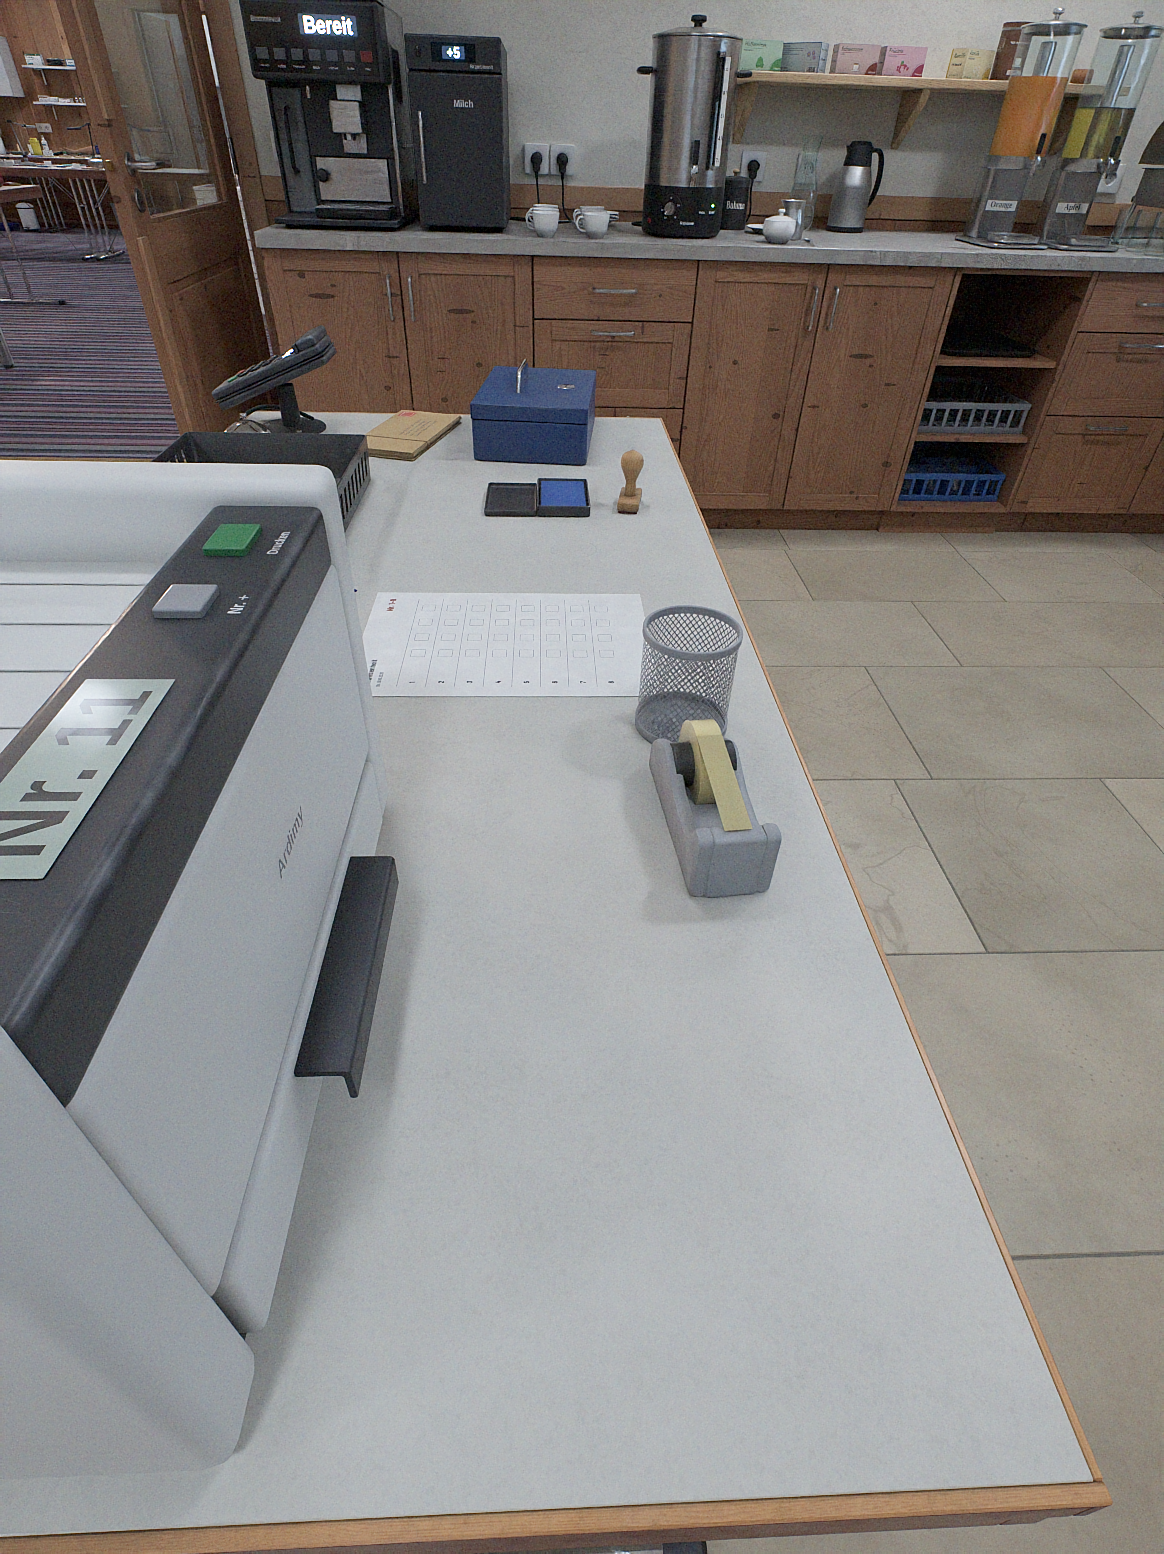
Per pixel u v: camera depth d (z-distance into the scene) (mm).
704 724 583
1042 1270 1039
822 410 2659
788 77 2458
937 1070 1259
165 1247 246
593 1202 388
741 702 735
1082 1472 314
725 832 517
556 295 2409
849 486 2827
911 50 2486
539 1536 299
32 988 188
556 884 551
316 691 409
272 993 341
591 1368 336
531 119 2669
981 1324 353
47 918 203
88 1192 203
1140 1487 873
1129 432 2741
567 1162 403
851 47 2470
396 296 2394
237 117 2623
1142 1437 907
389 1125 415
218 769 290
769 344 2525
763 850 520
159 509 425
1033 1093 1233
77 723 268
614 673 766
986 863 1626
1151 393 2668
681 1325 349
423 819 599
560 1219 382
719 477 2788
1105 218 2908
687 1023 468
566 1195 390
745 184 2623
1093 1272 1039
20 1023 182
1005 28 2482
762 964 503
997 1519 320
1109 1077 1258
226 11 2463
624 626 840
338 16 2067
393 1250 369
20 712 329
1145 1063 1279
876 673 2194
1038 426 2715
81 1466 282
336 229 2364
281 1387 328
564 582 920
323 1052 370
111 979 218
